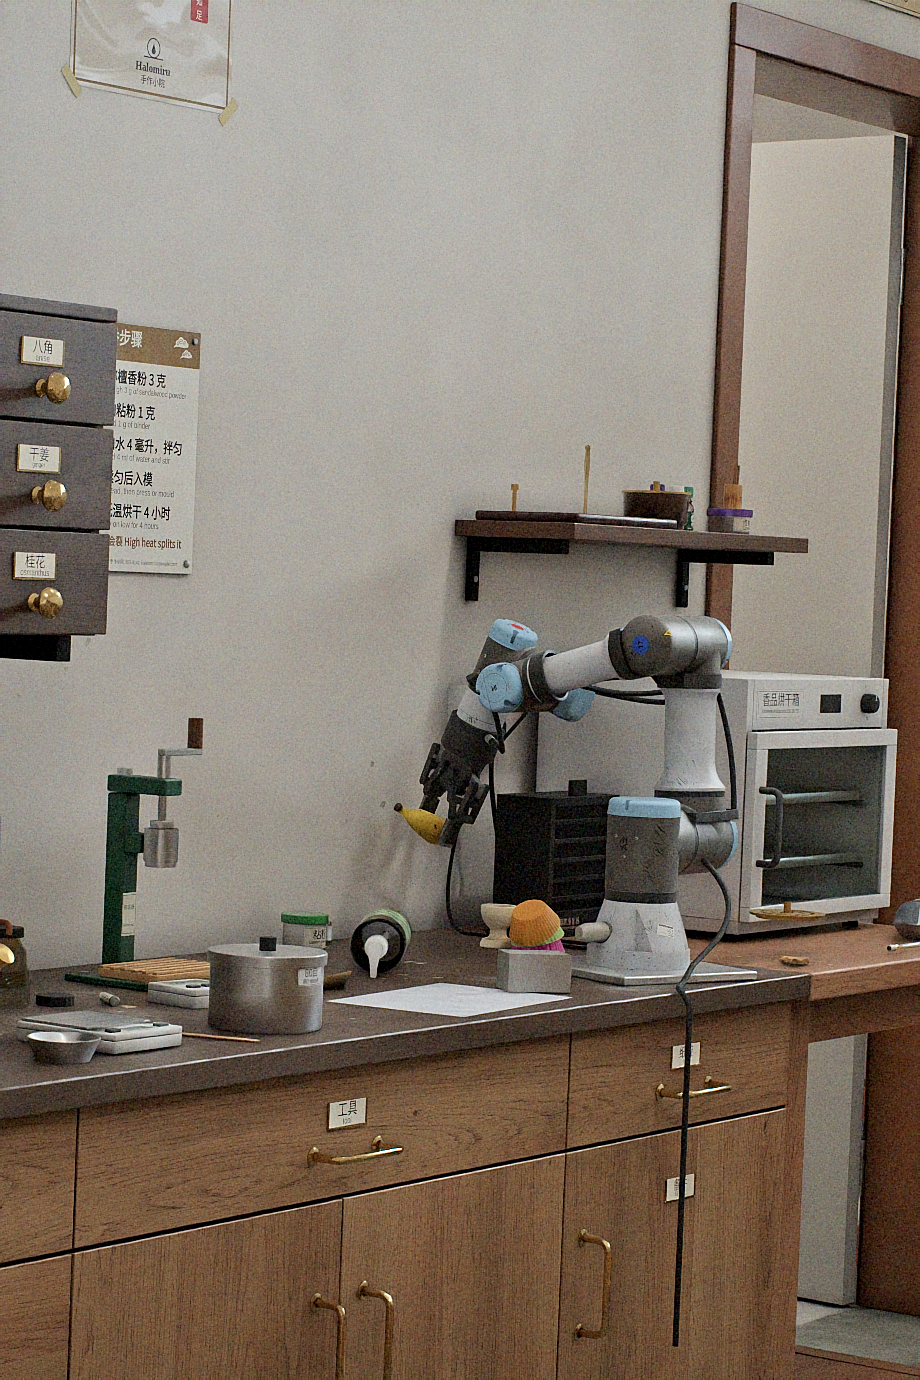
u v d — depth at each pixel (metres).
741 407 6.277
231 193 4.261
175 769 4.231
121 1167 3.288
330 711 4.481
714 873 4.279
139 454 4.137
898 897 6.130
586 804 4.671
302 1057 3.478
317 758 4.463
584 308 4.920
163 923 4.227
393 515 4.571
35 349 3.656
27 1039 3.410
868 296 6.109
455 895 4.734
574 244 4.890
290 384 4.377
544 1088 3.880
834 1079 6.154
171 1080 3.311
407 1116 3.667
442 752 4.563
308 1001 3.571
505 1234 3.831
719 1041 4.191
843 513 6.142
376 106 4.494
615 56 4.952
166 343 4.167
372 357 4.515
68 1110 3.221
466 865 4.752
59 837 4.063
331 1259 3.569
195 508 4.236
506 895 4.644
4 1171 3.154
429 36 4.581
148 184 4.133
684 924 4.703
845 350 6.139
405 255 4.563
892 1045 6.137
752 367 6.263
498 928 4.474
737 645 6.283
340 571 4.483
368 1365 3.632
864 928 4.941
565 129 4.856
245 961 3.547
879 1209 6.154
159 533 4.175
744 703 4.647
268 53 4.306
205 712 4.272
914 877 6.111
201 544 4.249
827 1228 6.163
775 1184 4.322
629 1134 4.033
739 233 5.236
